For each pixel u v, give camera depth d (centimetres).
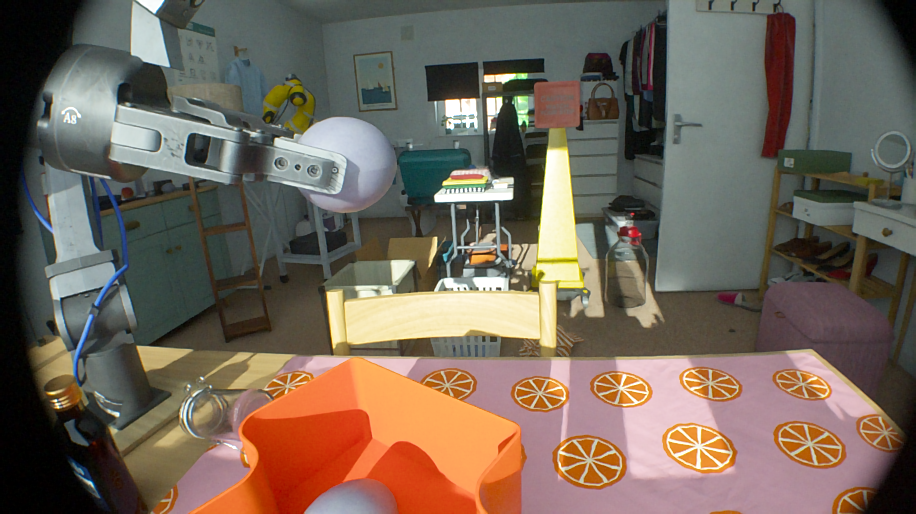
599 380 48.5
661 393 45.1
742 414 40.4
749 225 237.8
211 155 19.7
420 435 30.5
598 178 461.5
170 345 210.9
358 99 498.0
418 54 479.9
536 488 33.7
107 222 171.3
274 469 27.6
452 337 210.6
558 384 48.2
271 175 20.4
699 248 243.8
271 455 27.3
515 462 23.6
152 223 198.8
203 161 20.9
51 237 164.2
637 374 49.1
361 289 171.4
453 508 27.4
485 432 26.2
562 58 467.9
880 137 128.8
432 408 28.7
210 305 241.6
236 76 310.6
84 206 41.0
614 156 453.4
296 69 422.9
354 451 33.1
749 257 243.1
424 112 497.8
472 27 466.7
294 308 257.3
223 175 17.5
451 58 478.2
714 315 219.4
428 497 28.4
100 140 17.8
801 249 203.3
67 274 38.1
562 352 183.7
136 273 188.5
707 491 31.6
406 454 32.3
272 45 376.3
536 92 227.2
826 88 201.6
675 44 213.9
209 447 38.8
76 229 39.8
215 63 298.2
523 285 278.1
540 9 455.1
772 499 29.7
